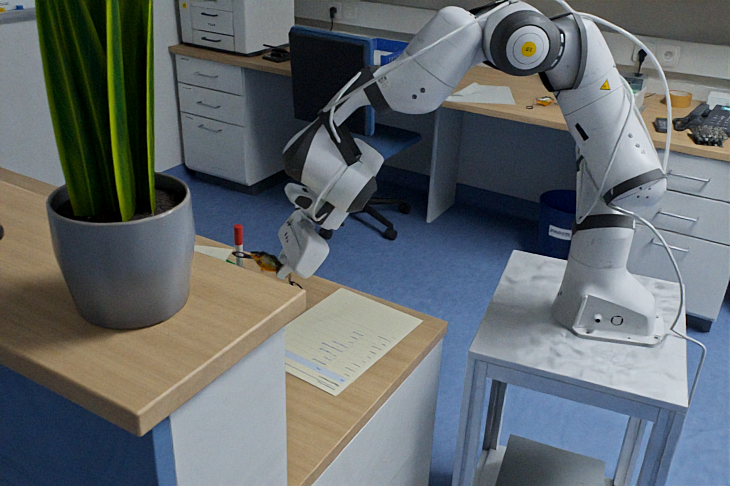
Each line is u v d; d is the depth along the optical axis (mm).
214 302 821
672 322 1451
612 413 2332
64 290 833
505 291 1536
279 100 3758
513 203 3696
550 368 1296
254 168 3726
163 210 757
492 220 3644
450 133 3505
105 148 705
